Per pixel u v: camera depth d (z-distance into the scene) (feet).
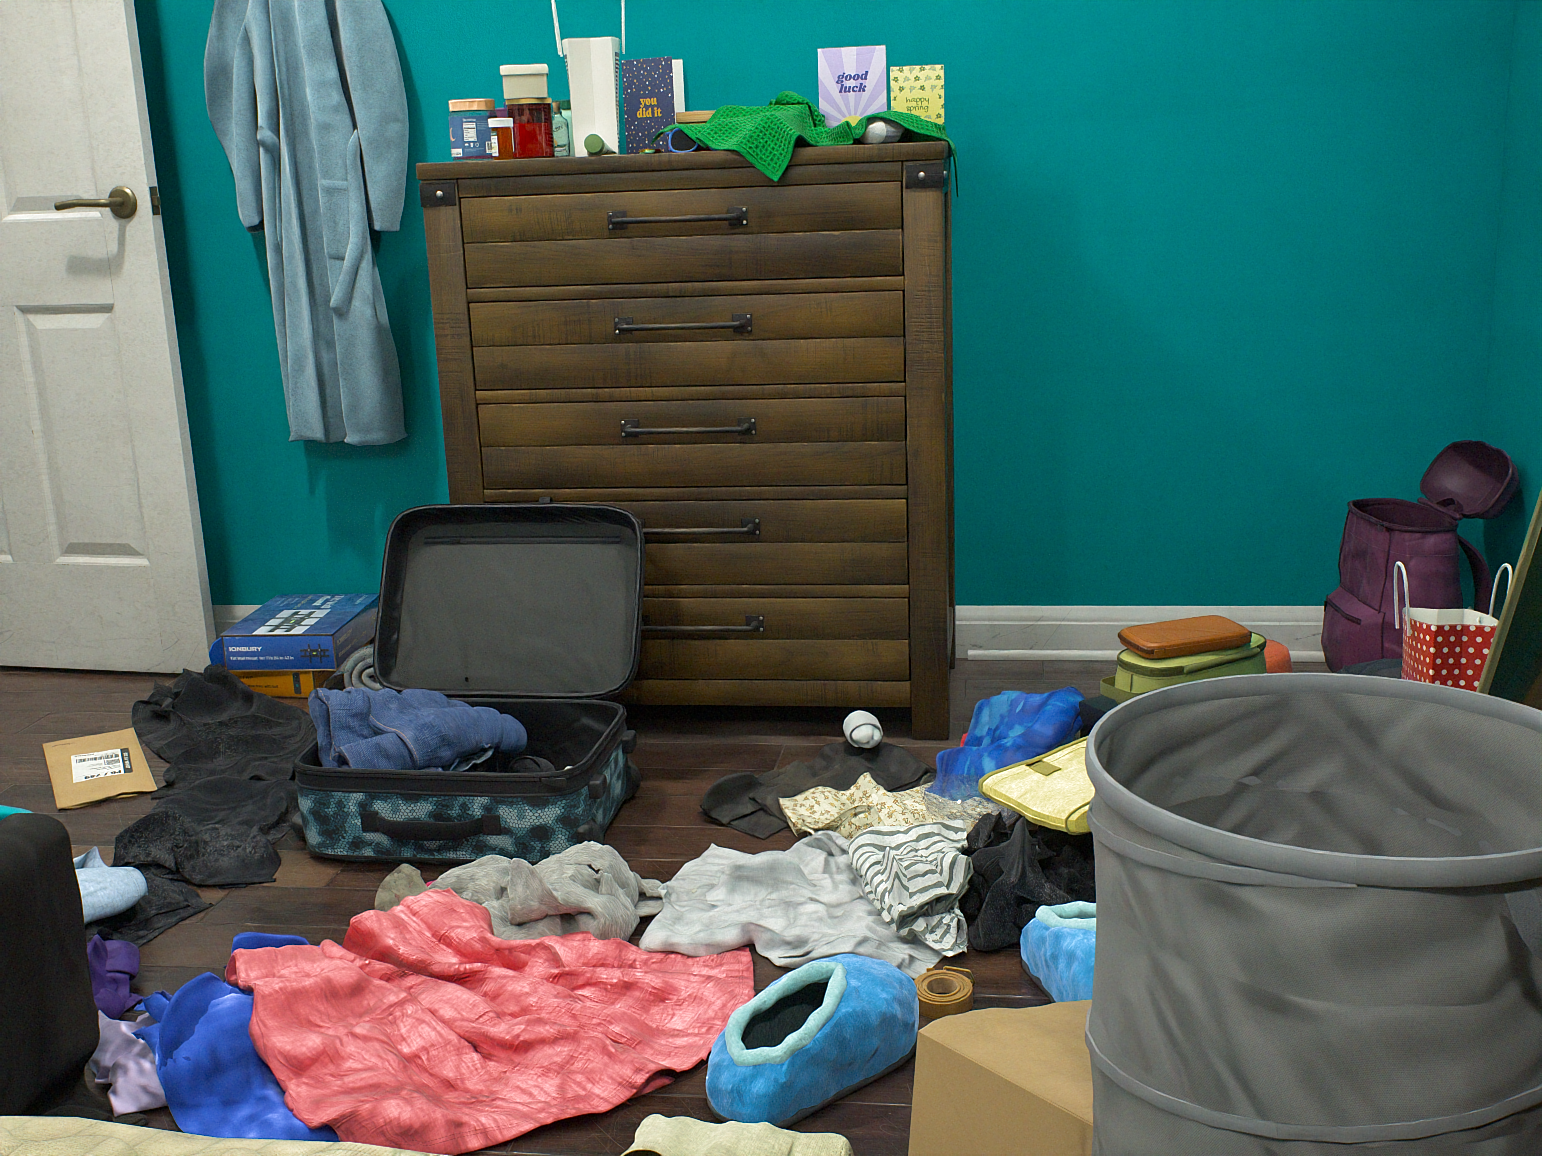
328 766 8.492
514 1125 5.906
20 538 11.514
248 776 9.416
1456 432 10.420
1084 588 11.030
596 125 9.446
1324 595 10.808
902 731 9.857
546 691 9.297
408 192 11.005
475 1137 5.832
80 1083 6.236
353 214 10.561
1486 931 3.372
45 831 5.846
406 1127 5.775
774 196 9.006
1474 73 9.870
